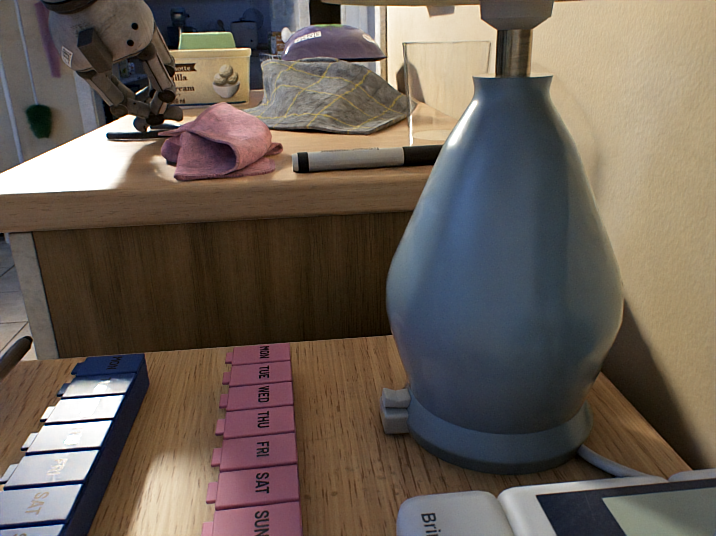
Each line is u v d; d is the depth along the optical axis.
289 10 2.522
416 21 0.991
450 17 0.777
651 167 0.352
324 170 0.484
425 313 0.277
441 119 0.761
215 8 5.534
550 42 0.480
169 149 0.533
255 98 1.102
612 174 0.397
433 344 0.278
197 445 0.324
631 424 0.331
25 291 0.478
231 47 1.094
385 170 0.482
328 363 0.402
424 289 0.278
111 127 0.774
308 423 0.340
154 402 0.364
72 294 0.481
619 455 0.307
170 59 0.631
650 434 0.322
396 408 0.330
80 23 0.533
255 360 0.362
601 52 0.401
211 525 0.241
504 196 0.262
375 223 0.486
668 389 0.349
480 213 0.265
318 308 0.506
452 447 0.300
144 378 0.370
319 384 0.378
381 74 1.337
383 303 0.511
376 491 0.287
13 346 0.382
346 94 0.735
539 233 0.261
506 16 0.259
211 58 0.939
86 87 3.114
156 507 0.281
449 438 0.301
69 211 0.448
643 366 0.374
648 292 0.363
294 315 0.506
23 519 0.246
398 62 1.186
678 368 0.338
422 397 0.310
